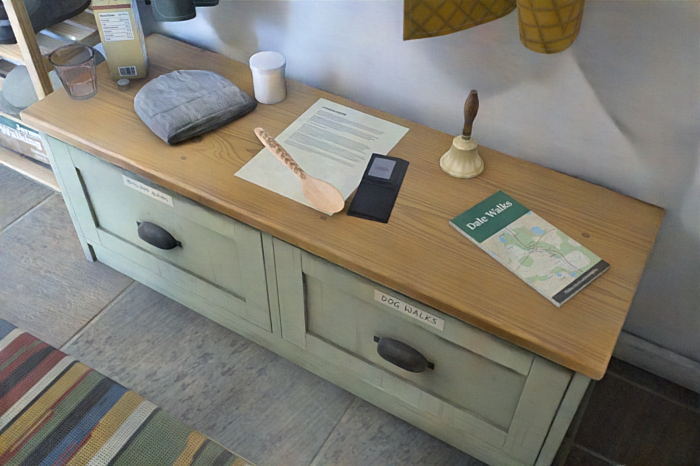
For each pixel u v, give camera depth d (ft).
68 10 5.114
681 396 4.719
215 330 5.070
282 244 3.942
